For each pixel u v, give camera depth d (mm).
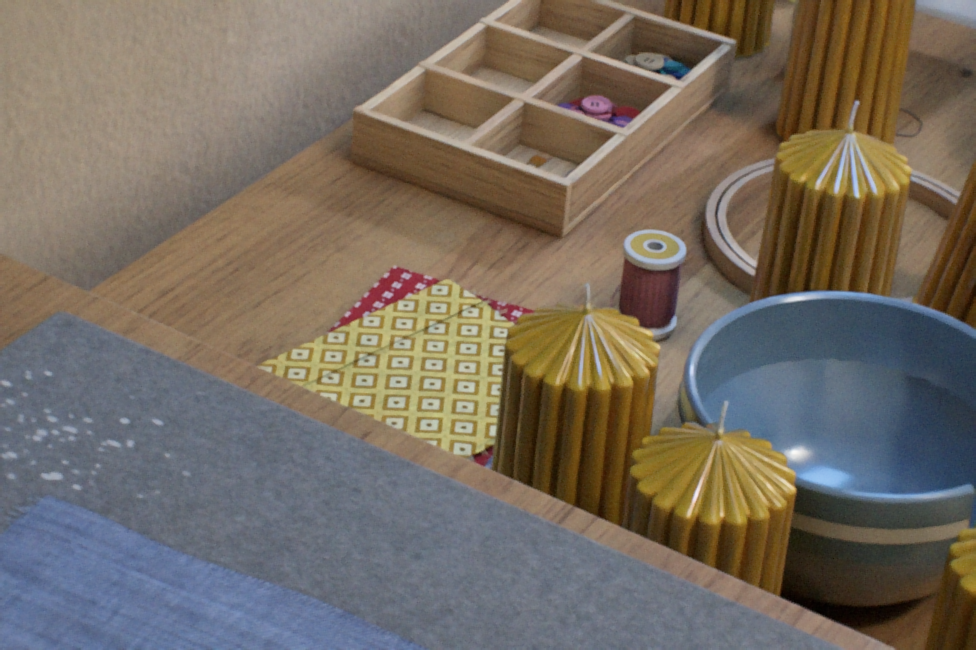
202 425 792
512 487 794
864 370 1028
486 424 1046
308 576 730
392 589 728
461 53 1305
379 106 1240
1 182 1074
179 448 780
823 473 1028
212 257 1159
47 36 1065
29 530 736
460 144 1204
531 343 909
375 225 1194
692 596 735
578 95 1310
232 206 1200
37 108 1077
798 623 746
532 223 1200
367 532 750
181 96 1174
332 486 769
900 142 1304
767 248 1069
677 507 836
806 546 913
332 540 746
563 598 730
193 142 1198
